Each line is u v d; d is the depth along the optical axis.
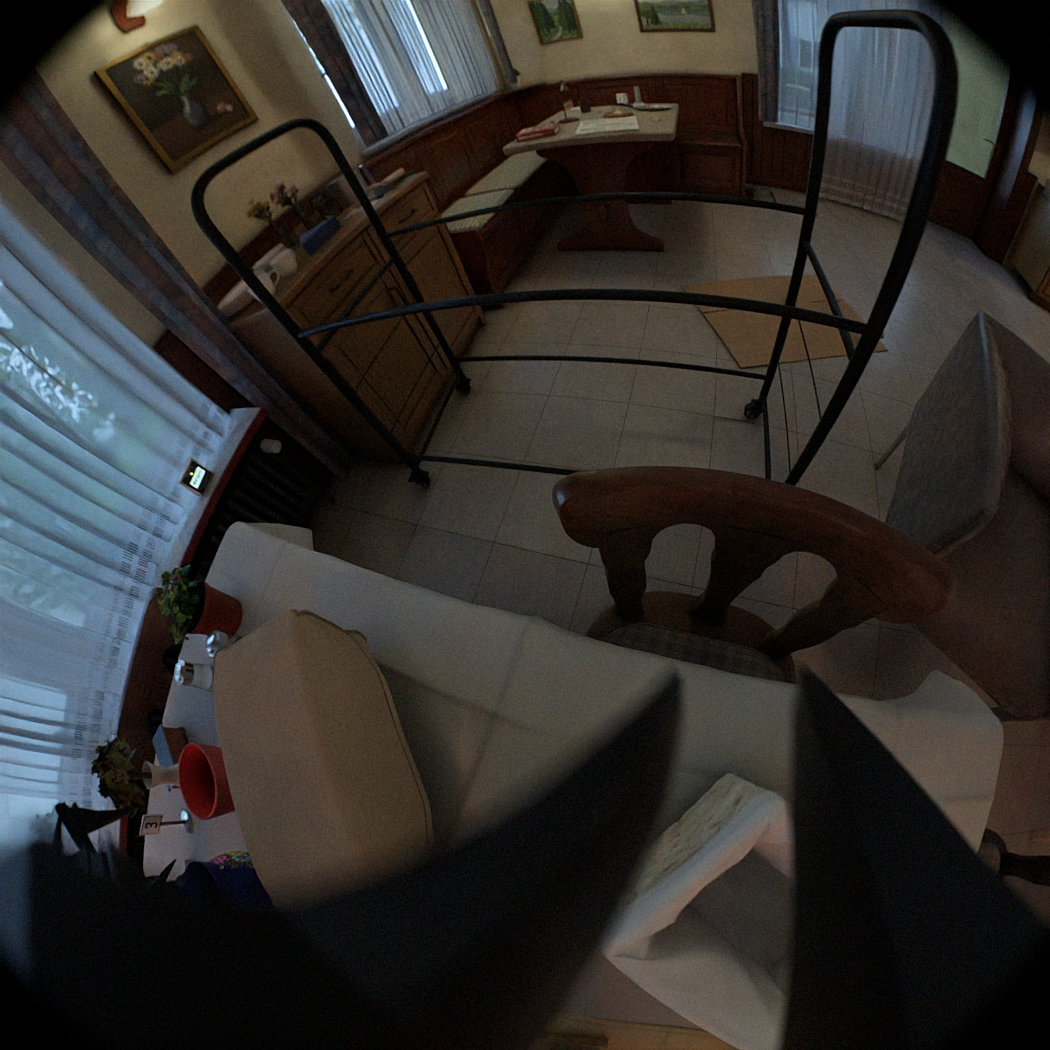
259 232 0.968
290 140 0.877
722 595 0.529
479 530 1.345
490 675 0.390
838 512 0.305
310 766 0.231
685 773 0.301
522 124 2.144
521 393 1.557
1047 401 0.301
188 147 0.553
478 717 0.374
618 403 1.408
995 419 0.320
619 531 0.428
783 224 1.700
